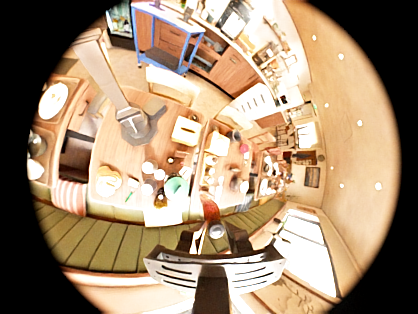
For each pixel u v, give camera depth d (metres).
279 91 1.118
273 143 3.169
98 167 0.194
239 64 0.783
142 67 0.594
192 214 0.771
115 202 0.239
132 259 0.192
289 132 2.900
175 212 0.588
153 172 0.354
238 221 0.927
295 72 0.740
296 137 2.491
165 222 0.526
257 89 0.914
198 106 1.216
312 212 1.220
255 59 0.684
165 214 0.533
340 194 0.604
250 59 0.687
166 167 0.403
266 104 0.970
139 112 0.212
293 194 2.397
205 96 1.273
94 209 0.251
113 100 0.101
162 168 0.391
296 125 2.602
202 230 0.115
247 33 0.421
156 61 0.549
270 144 2.930
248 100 1.138
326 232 0.433
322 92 0.862
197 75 1.122
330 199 0.955
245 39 0.462
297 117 4.296
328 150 1.345
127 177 0.287
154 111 0.304
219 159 0.596
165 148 0.396
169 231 0.537
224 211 1.021
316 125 1.811
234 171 0.684
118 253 0.172
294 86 1.028
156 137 0.366
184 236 0.078
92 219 0.208
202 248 0.468
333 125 0.851
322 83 0.676
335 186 0.841
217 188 0.590
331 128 0.979
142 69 0.606
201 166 0.519
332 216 0.666
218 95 1.435
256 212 1.231
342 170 0.640
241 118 0.691
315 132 1.867
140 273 0.144
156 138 0.366
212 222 0.129
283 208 1.640
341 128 0.573
